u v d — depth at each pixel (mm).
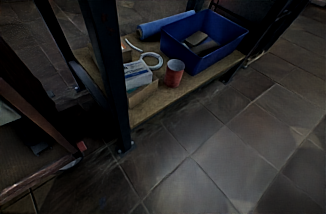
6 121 297
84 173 654
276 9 710
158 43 870
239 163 747
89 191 621
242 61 914
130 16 1429
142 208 606
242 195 672
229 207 642
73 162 616
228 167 730
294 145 836
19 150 530
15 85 290
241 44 1016
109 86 332
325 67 1245
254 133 851
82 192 617
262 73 1150
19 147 535
